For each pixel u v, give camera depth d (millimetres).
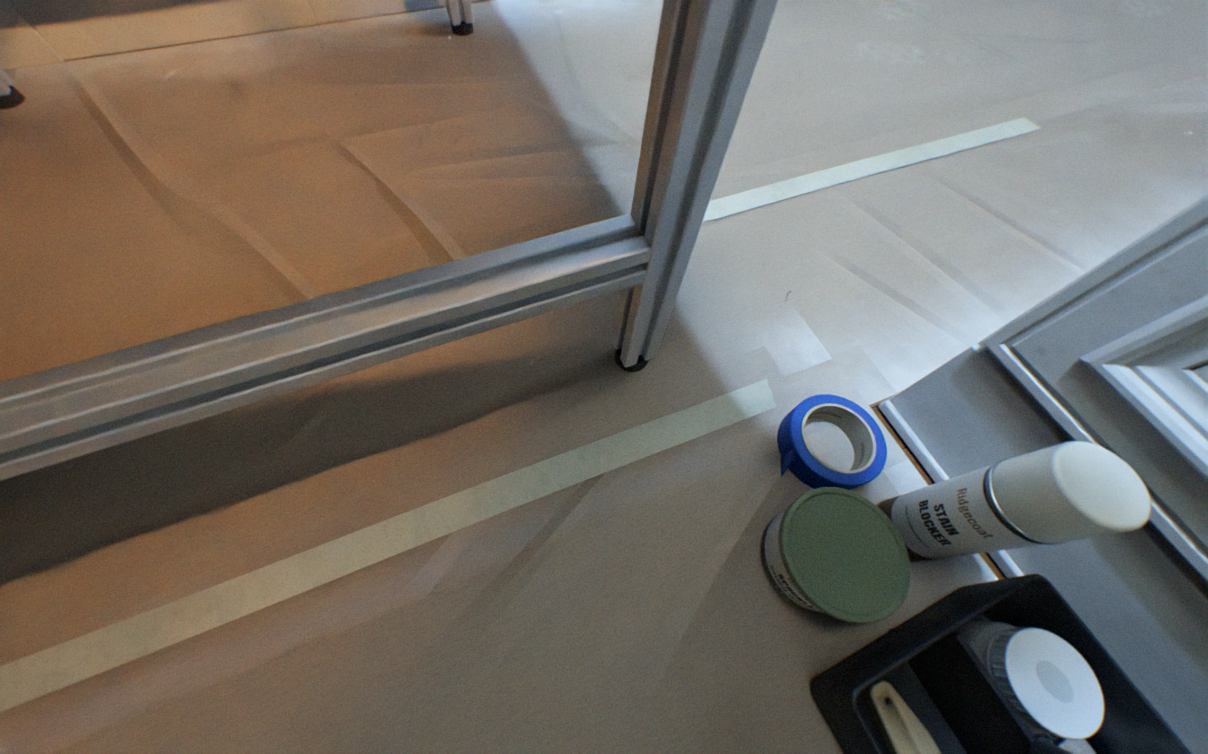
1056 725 334
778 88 860
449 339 351
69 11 765
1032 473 312
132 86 781
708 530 467
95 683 386
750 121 806
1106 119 858
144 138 718
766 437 519
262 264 608
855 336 594
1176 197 756
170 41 843
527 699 393
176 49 839
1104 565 377
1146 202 747
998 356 394
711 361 566
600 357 562
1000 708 335
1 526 443
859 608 372
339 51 858
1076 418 356
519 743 379
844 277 642
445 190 691
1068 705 340
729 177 732
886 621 434
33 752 364
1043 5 1073
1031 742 321
